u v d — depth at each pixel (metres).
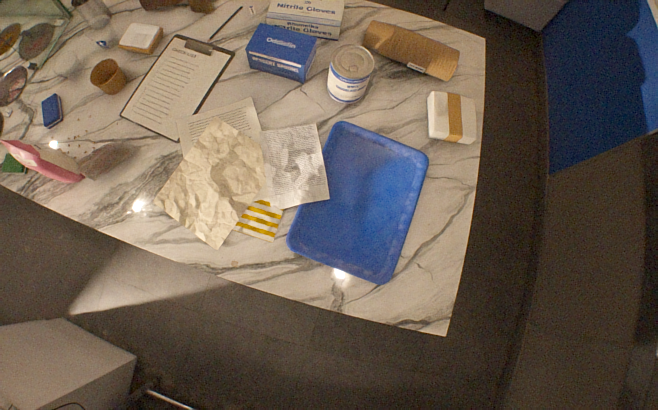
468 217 0.750
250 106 0.820
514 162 1.734
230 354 1.502
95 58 0.880
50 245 1.633
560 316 1.199
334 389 1.454
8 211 1.684
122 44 0.834
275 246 0.739
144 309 1.554
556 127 1.606
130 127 0.816
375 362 1.485
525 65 1.911
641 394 0.605
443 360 1.476
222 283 1.591
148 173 0.784
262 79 0.844
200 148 0.796
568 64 1.535
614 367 0.781
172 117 0.816
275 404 1.436
